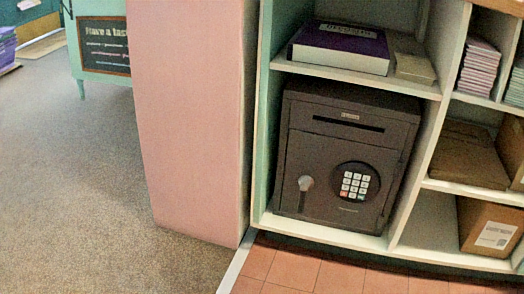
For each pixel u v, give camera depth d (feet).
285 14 2.901
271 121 3.229
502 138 3.214
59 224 3.870
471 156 3.054
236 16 2.479
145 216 4.163
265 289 3.402
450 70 2.315
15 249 3.406
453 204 3.998
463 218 3.539
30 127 5.727
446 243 3.451
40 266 3.283
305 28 3.144
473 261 3.206
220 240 3.819
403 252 3.365
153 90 3.035
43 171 4.702
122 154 5.213
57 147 5.251
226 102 2.883
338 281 3.508
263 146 3.145
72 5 5.545
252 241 3.946
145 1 2.606
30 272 3.183
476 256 3.262
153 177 3.612
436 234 3.572
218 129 3.045
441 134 3.378
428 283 3.439
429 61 2.912
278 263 3.701
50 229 3.776
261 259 3.738
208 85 2.849
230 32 2.558
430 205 3.984
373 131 2.957
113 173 4.813
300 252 3.845
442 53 2.623
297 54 2.757
